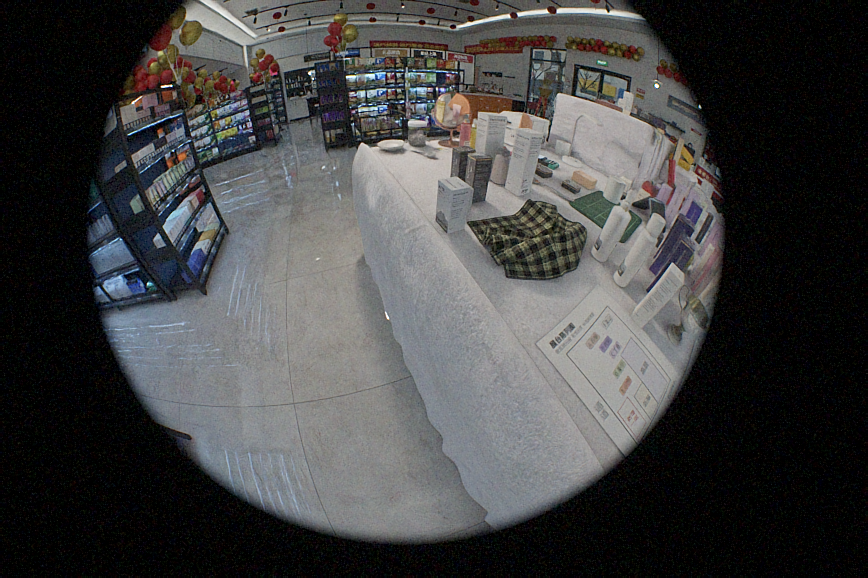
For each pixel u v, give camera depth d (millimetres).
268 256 1472
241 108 3398
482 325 280
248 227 1775
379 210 642
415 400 760
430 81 3295
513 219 492
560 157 933
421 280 418
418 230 453
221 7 1862
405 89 3189
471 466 296
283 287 1250
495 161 622
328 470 474
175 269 1132
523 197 583
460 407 291
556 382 202
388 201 594
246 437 506
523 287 339
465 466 350
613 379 174
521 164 538
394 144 946
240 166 3348
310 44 6028
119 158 531
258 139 3946
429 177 682
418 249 441
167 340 768
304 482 403
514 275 358
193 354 766
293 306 1143
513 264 379
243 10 2486
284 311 1110
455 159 545
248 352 872
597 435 120
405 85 3148
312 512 281
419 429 652
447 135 4035
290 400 714
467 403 269
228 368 770
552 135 1049
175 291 1101
